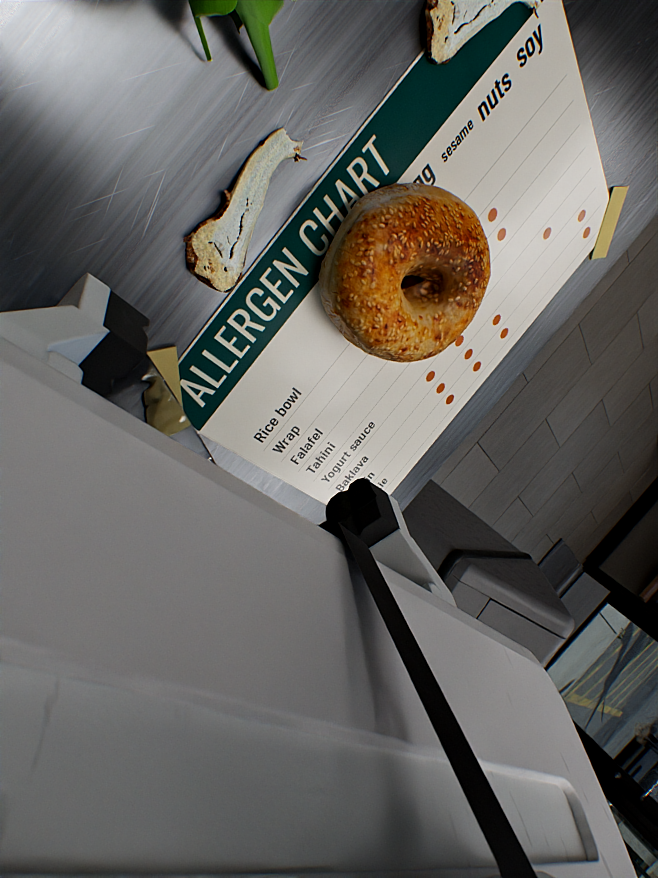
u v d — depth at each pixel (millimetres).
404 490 407
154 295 228
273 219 240
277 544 83
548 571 3427
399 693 85
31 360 65
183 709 55
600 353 2361
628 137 343
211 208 222
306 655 73
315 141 232
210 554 69
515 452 2388
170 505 68
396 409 352
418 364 341
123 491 63
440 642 109
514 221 323
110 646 50
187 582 63
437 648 106
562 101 295
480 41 249
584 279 397
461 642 117
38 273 199
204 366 258
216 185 219
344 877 55
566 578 3698
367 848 64
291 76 213
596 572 3699
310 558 88
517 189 311
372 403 336
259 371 277
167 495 69
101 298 103
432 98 251
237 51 197
